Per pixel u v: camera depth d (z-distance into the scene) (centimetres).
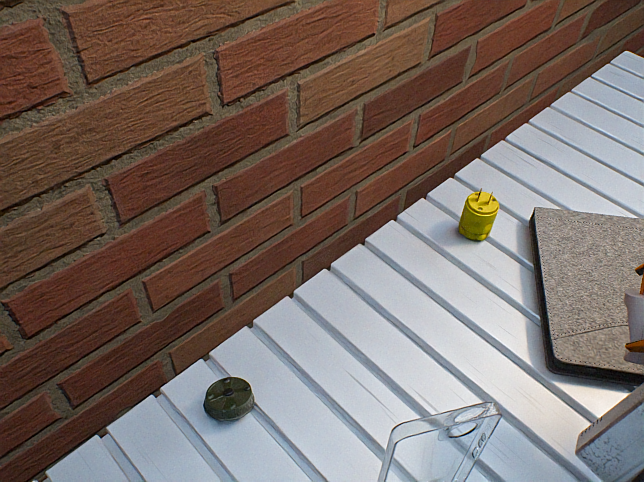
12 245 50.1
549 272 66.5
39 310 56.4
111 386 71.4
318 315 65.3
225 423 56.7
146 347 71.6
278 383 59.6
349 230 90.5
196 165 59.5
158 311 69.1
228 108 58.0
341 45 64.2
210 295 74.6
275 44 57.4
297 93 63.8
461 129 97.2
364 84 71.3
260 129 63.0
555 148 84.8
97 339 64.6
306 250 84.9
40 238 51.6
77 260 56.0
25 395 61.9
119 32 45.6
